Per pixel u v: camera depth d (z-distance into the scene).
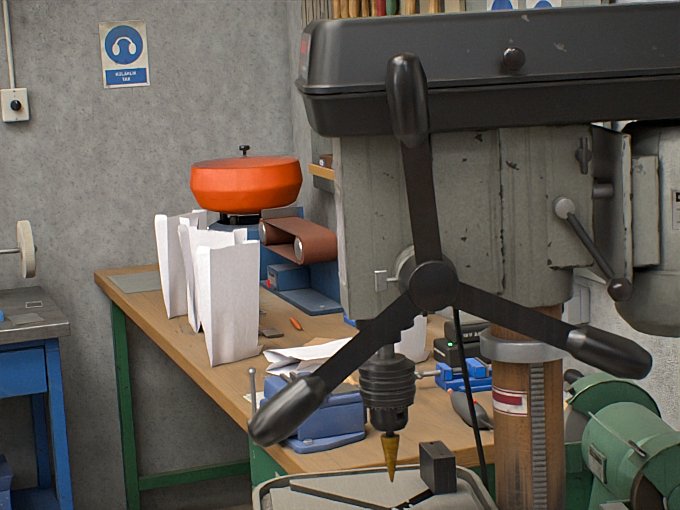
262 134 4.644
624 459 2.026
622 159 1.473
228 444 4.768
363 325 1.530
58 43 4.376
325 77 1.413
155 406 4.660
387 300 1.501
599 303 2.846
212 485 4.771
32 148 4.398
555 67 1.430
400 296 1.420
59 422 3.977
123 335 4.495
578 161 1.489
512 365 1.542
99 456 4.621
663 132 1.494
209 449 4.747
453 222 1.496
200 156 4.584
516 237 1.499
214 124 4.584
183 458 4.721
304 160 4.592
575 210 1.498
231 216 4.214
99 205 4.496
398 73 1.343
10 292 4.369
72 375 4.550
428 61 1.418
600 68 1.434
